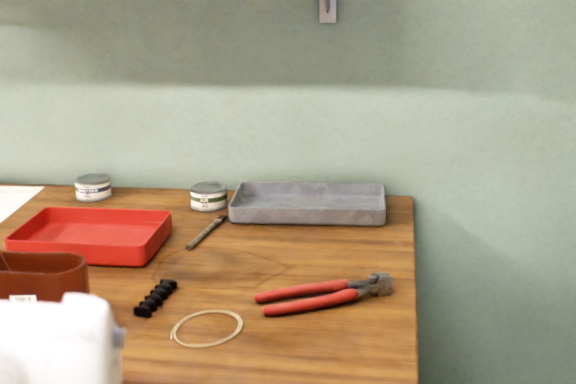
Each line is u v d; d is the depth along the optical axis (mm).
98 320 228
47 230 1254
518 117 1359
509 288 1452
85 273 936
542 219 1405
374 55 1366
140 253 1103
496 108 1361
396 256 1142
